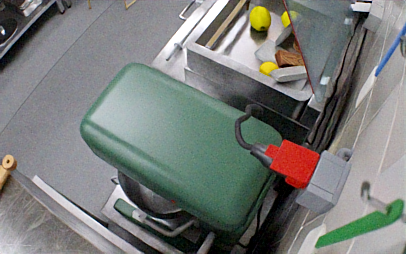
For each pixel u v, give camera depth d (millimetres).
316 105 866
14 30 2238
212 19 1011
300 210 888
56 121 2124
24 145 2047
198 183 688
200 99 780
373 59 812
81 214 993
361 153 517
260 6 1160
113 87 802
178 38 1313
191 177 693
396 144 352
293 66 984
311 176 542
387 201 297
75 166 1977
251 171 698
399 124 372
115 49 2382
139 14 2540
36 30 2532
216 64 948
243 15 1149
